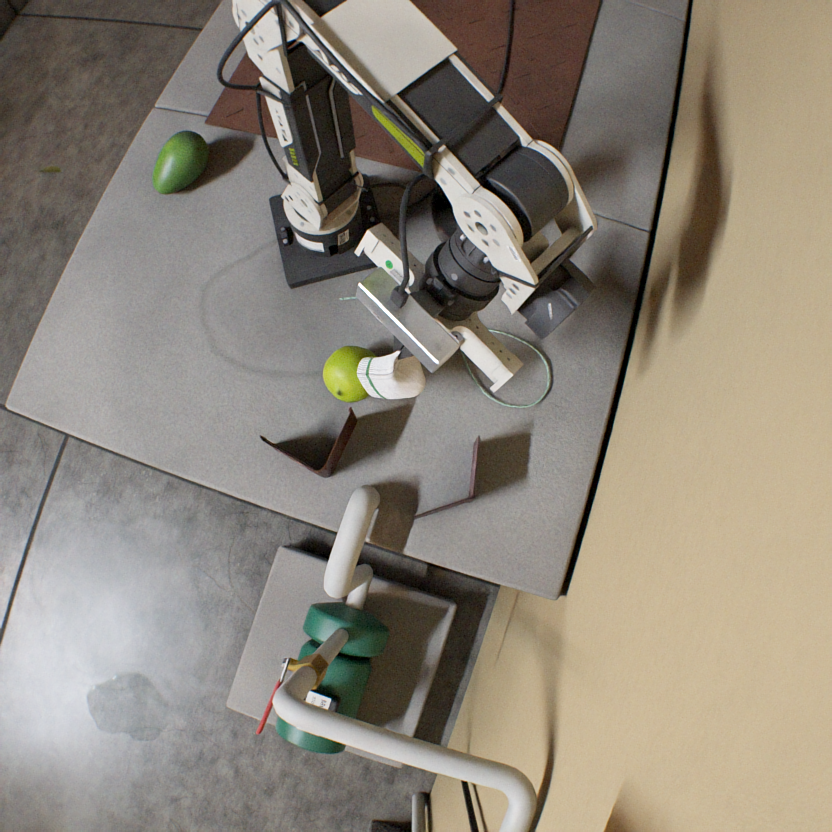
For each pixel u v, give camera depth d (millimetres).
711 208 592
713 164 618
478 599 1239
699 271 583
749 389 401
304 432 746
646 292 785
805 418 315
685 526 441
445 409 751
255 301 784
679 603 406
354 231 756
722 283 509
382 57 359
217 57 879
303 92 479
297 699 531
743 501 362
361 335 773
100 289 791
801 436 314
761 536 326
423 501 728
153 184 791
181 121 851
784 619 274
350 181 645
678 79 914
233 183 824
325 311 780
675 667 375
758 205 463
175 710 1188
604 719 458
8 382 1348
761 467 352
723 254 524
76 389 761
